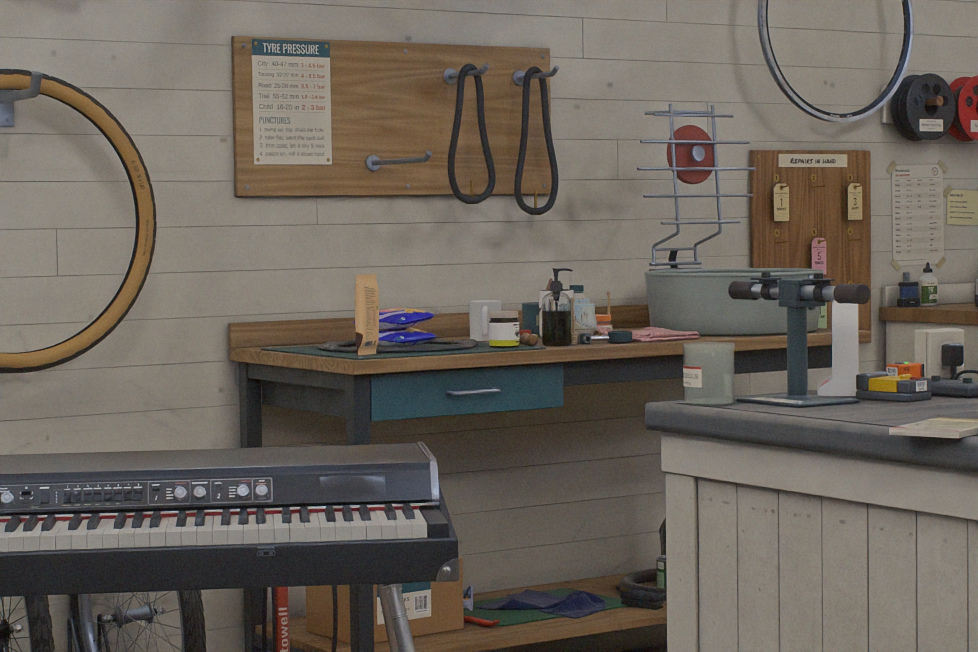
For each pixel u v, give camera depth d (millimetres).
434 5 5122
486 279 5237
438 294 5159
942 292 6102
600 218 5427
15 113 4539
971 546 2726
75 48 4609
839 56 5870
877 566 2880
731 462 3117
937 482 2753
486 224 5231
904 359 5924
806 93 5807
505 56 5221
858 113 5781
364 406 4380
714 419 3108
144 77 4703
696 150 5278
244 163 4829
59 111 4594
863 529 2900
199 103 4781
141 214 4588
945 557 2768
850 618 2931
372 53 5008
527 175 5272
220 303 4829
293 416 4946
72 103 4490
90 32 4628
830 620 2967
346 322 4986
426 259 5137
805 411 3074
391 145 5047
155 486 3239
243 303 4862
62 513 3298
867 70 5932
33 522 3148
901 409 3081
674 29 5540
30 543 3063
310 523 3148
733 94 5660
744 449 3090
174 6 4737
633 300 5497
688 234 5592
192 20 4764
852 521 2919
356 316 4412
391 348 4497
